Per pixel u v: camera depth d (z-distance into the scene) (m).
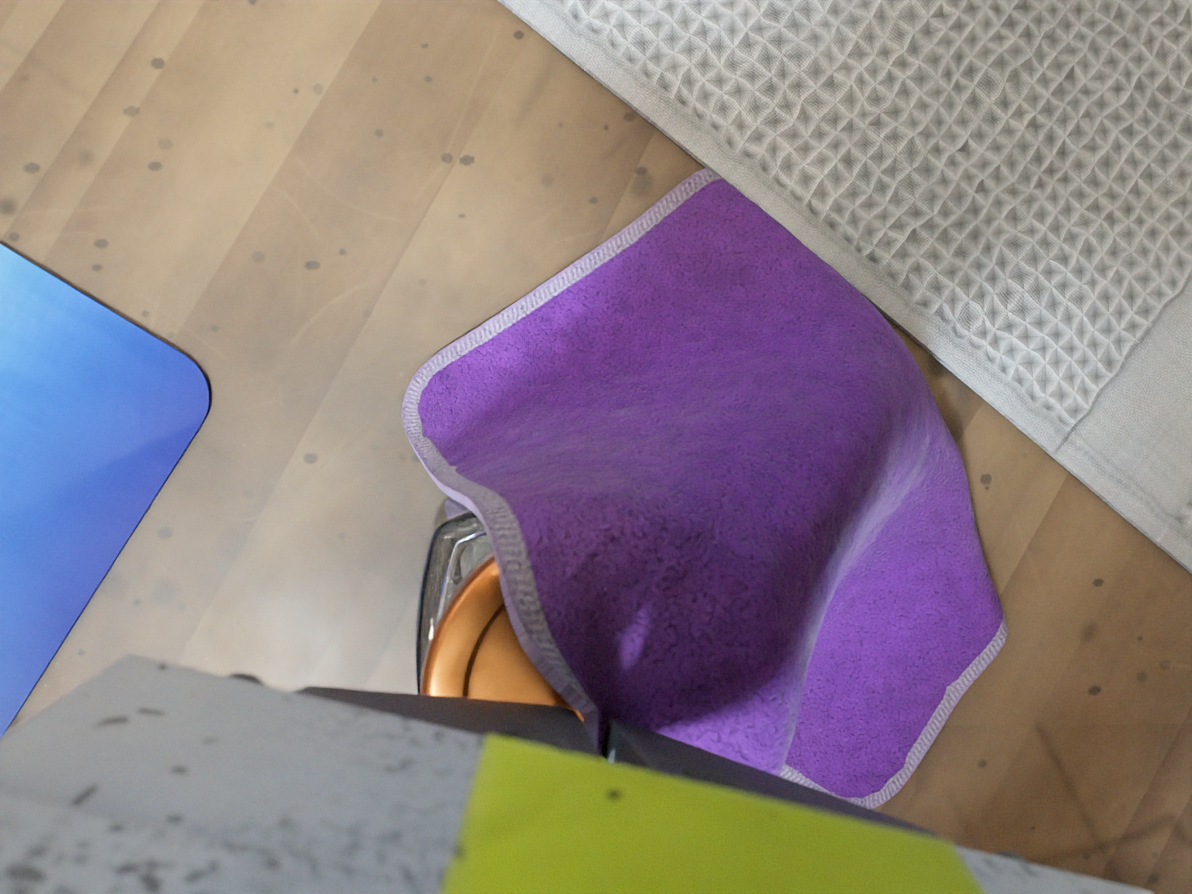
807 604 0.151
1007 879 0.067
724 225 0.233
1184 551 0.257
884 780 0.250
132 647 0.230
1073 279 0.251
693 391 0.201
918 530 0.236
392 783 0.059
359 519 0.235
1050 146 0.249
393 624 0.237
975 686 0.255
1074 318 0.252
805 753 0.247
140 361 0.226
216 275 0.229
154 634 0.230
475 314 0.237
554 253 0.238
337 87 0.231
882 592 0.242
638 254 0.237
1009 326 0.250
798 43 0.241
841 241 0.244
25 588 0.225
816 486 0.163
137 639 0.230
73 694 0.060
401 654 0.237
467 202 0.236
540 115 0.237
